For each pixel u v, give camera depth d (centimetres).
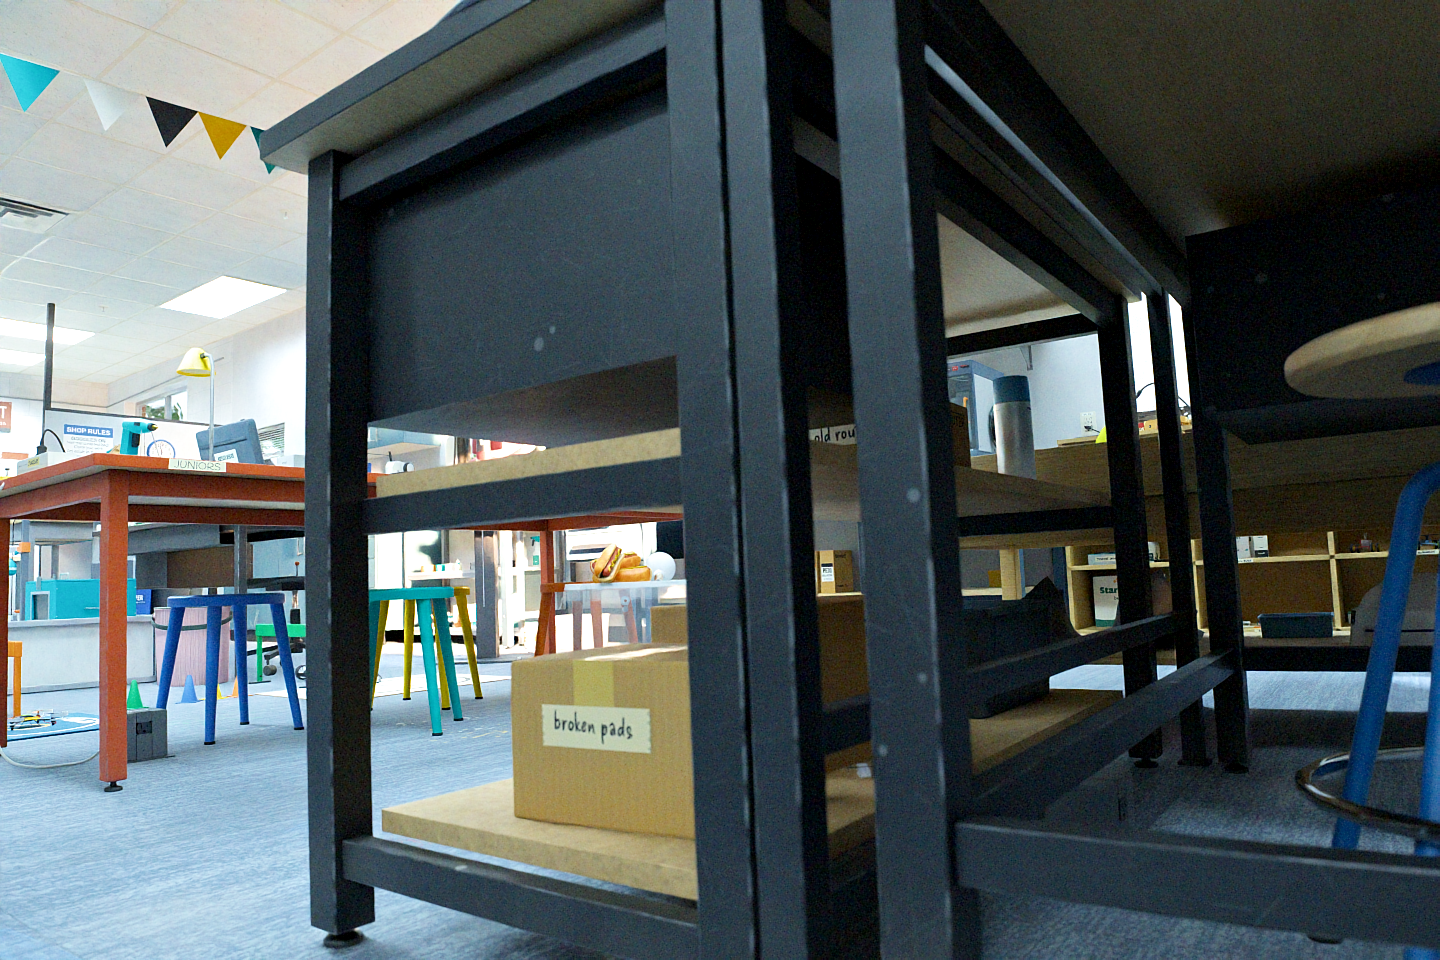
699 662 70.8
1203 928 93.6
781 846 61.4
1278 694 248.2
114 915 109.1
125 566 186.4
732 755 68.6
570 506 85.2
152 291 772.5
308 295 106.0
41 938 101.3
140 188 575.2
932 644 60.1
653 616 127.8
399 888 92.5
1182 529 172.2
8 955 96.2
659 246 82.2
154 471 193.0
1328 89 99.2
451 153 95.1
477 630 486.7
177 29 413.2
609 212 86.0
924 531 60.8
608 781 90.5
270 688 377.7
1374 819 67.3
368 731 102.6
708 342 71.9
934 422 62.7
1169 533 173.5
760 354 64.4
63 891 118.3
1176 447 173.5
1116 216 119.6
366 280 107.4
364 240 107.6
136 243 665.2
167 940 101.0
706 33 73.6
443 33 87.2
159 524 449.6
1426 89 99.2
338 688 100.2
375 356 106.4
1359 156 116.6
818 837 62.2
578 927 78.1
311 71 456.2
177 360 987.5
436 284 100.5
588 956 94.8
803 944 60.1
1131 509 172.8
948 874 58.7
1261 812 135.1
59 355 956.3
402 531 100.4
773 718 62.3
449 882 88.1
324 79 464.3
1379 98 101.3
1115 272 165.1
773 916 61.5
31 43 414.0
